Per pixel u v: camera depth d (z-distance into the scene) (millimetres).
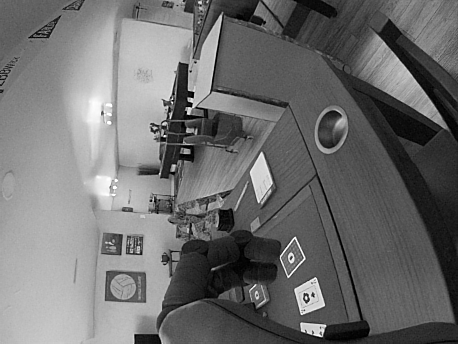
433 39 766
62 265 2129
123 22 4640
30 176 1413
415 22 847
